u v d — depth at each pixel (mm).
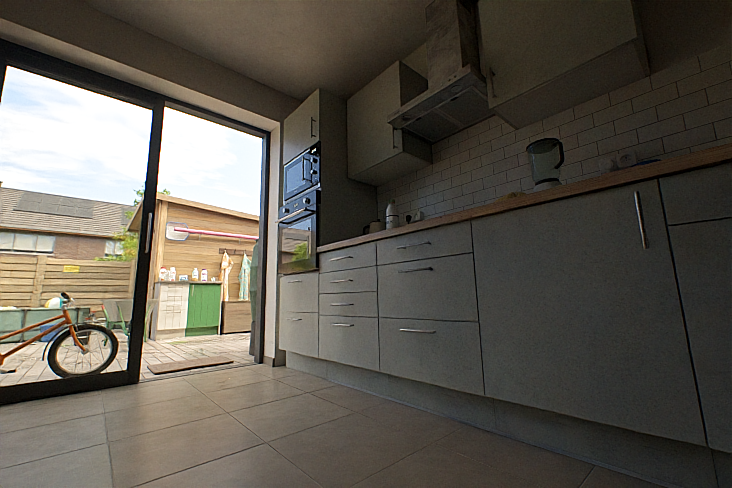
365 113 2410
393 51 2541
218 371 2461
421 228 1515
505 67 1575
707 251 815
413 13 2205
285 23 2260
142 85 2397
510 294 1187
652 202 905
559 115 1664
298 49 2498
